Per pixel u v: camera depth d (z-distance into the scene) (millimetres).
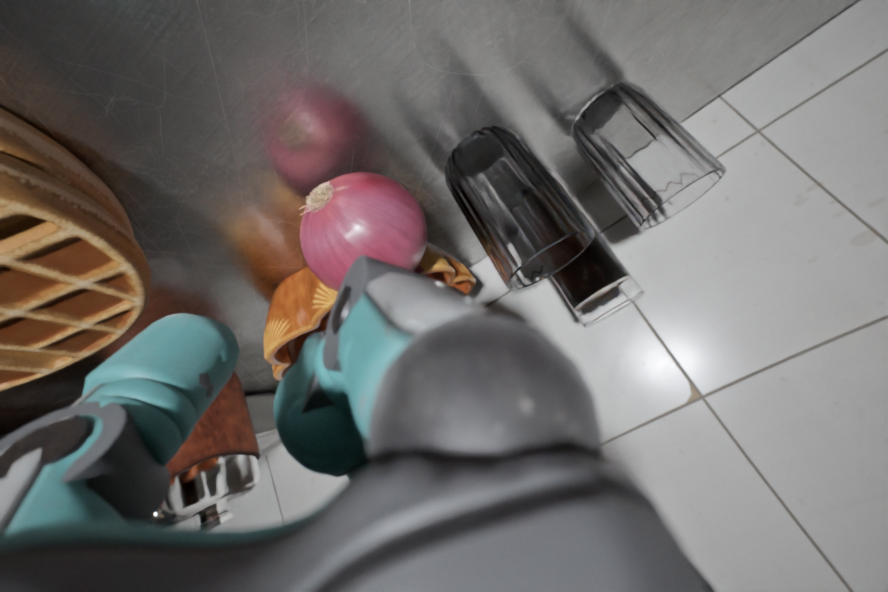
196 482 291
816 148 356
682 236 391
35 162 127
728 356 358
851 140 347
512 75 220
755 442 341
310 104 175
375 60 171
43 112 132
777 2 287
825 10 333
